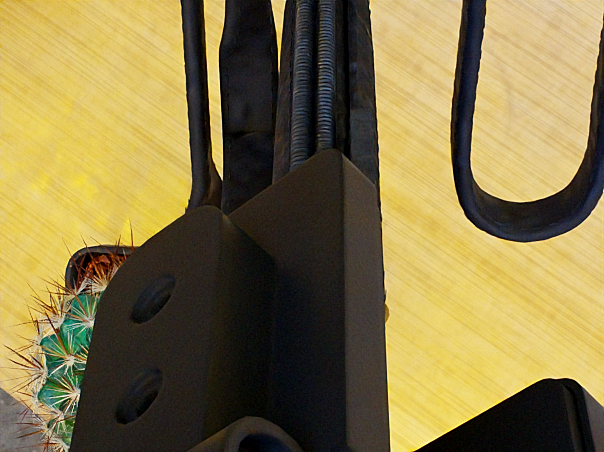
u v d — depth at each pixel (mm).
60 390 447
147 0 537
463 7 219
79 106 550
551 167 503
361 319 118
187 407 110
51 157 555
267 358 119
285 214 134
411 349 524
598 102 226
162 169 543
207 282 120
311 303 121
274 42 225
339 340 114
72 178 553
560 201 242
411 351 524
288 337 120
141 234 548
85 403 122
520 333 512
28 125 556
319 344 116
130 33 541
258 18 220
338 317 117
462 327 518
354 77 179
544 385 153
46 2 549
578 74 497
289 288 125
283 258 129
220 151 536
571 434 146
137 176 546
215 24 531
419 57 512
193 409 109
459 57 222
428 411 525
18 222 562
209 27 532
